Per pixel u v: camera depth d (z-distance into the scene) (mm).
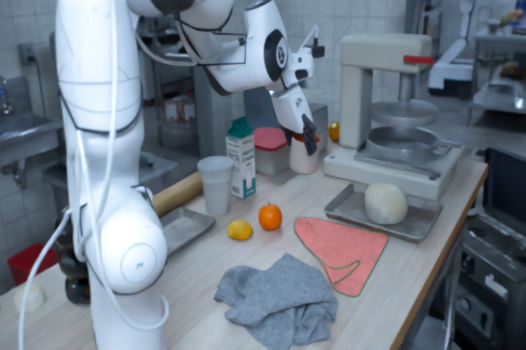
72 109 609
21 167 2705
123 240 598
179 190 1549
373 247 1297
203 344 989
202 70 4247
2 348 1001
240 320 1005
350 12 3650
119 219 611
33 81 2907
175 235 1401
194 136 5345
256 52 970
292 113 1139
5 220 2889
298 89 1125
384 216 1389
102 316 695
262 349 970
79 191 634
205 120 4395
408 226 1396
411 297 1102
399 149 1779
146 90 6469
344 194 1578
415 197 1509
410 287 1136
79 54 585
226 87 1026
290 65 1088
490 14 7727
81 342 1009
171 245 1350
